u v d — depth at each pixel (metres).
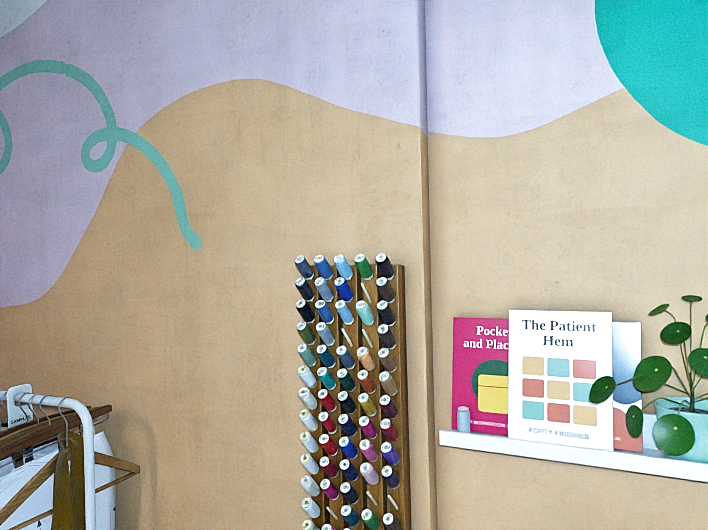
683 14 1.094
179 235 1.581
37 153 1.817
